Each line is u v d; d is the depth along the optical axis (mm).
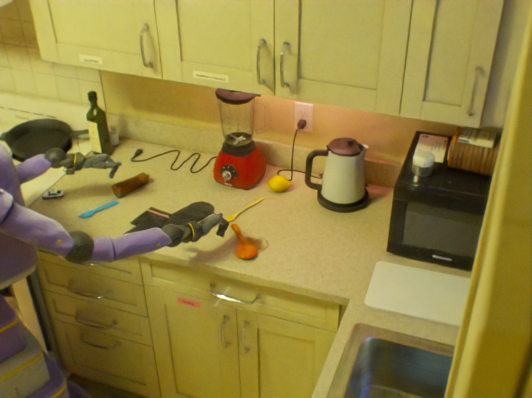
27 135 2782
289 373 2351
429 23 1782
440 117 1921
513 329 242
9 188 1825
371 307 1970
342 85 1972
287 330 2219
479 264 697
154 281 2315
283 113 2484
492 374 253
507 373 250
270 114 2506
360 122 2393
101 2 2109
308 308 2139
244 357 2375
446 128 2292
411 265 2127
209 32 2036
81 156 2288
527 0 1688
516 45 1759
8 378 2209
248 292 2194
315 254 2176
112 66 2224
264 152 2586
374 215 2343
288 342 2262
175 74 2154
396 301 1983
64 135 2779
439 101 1903
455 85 1861
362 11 1835
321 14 1881
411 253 2127
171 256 2182
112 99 2729
